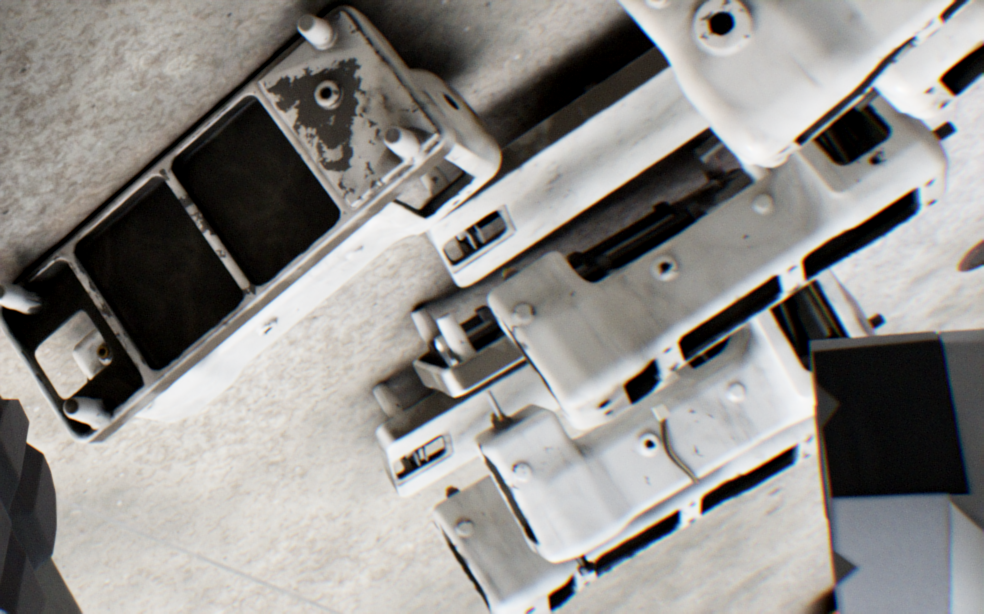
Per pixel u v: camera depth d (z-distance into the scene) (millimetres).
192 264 2164
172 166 2174
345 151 2080
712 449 2583
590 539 2568
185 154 2181
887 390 168
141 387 2140
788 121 1975
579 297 2314
